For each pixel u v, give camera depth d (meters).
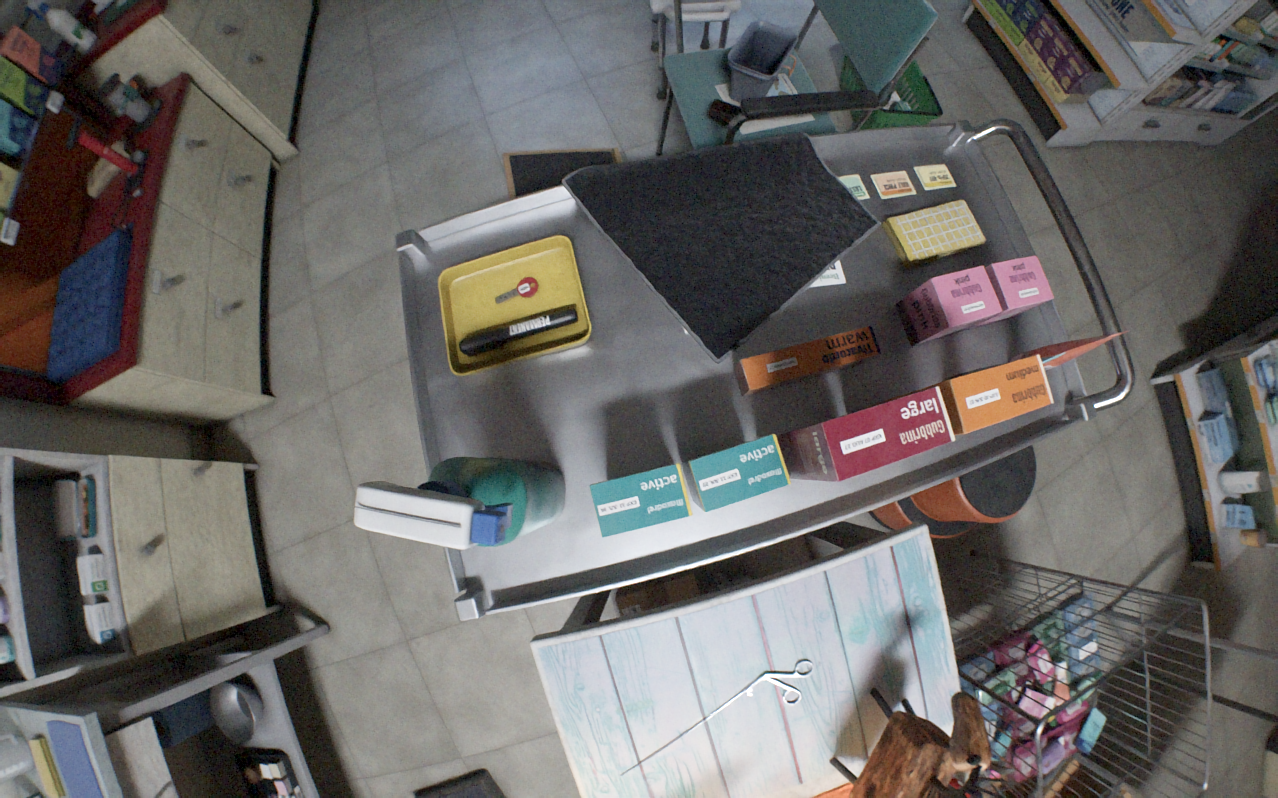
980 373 0.275
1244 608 1.178
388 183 1.523
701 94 1.044
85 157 0.846
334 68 1.663
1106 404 0.434
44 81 0.560
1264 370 0.895
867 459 0.266
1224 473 1.117
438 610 1.259
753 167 0.490
